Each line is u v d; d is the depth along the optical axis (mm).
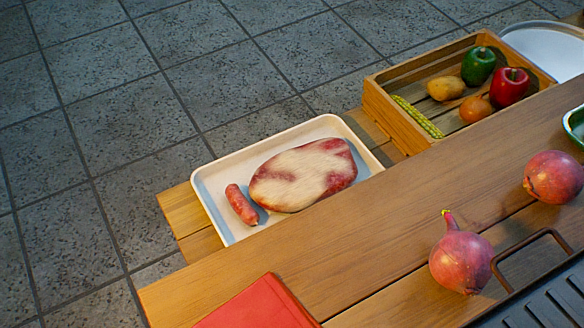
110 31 2167
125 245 1498
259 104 1857
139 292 607
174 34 2138
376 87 1101
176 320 584
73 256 1480
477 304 585
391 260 624
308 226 659
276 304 591
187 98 1889
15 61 2059
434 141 998
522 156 722
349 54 2022
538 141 739
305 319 578
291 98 1871
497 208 668
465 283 551
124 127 1805
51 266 1461
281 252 636
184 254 968
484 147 734
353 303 592
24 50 2105
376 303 590
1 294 1410
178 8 2260
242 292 599
